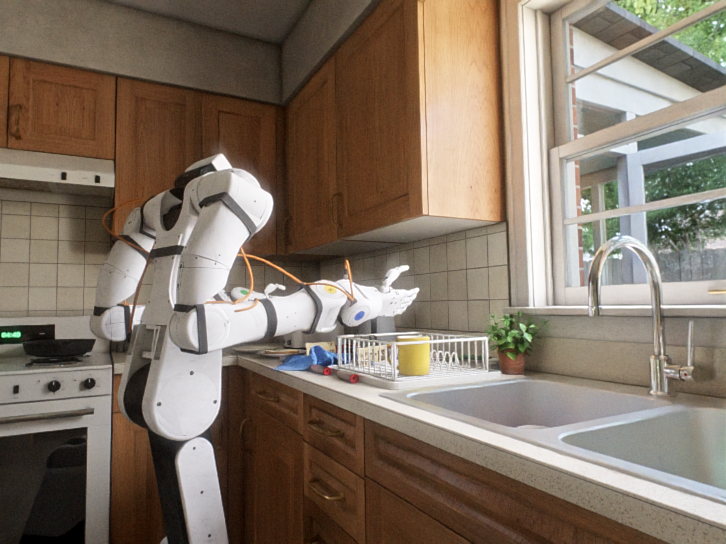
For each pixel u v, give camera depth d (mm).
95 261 2319
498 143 1552
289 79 2353
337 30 1871
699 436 880
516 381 1228
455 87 1483
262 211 969
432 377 1206
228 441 1979
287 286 2761
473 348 1643
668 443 845
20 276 2176
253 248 2365
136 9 2159
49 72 2010
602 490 537
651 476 541
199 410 1039
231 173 944
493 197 1527
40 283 2210
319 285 1091
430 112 1432
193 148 2262
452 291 1765
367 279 2334
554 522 646
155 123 2192
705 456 875
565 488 580
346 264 1132
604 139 1328
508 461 661
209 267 888
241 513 1984
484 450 703
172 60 2217
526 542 685
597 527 583
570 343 1303
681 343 1060
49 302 2222
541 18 1518
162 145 2200
